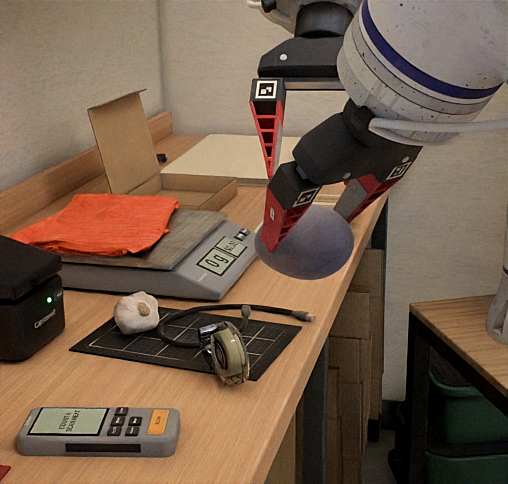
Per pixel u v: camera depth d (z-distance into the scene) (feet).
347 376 6.733
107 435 3.181
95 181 7.054
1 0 5.831
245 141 8.109
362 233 5.648
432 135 1.869
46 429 3.226
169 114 8.725
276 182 2.070
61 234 4.893
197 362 3.879
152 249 4.742
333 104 8.447
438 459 7.532
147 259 4.588
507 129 8.116
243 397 3.590
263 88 2.512
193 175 6.620
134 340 4.111
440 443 7.712
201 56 8.632
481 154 8.239
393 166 2.137
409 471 5.889
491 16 1.584
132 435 3.175
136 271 4.604
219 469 3.093
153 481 3.029
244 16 8.415
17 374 3.821
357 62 1.824
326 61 2.480
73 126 6.971
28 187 6.089
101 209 5.341
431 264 8.661
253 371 3.787
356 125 1.853
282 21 2.685
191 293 4.556
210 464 3.124
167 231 5.021
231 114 8.726
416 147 2.124
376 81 1.798
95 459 3.167
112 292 4.730
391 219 8.631
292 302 4.554
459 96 1.768
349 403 6.828
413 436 5.815
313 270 2.283
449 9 1.632
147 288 4.616
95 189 6.814
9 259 4.007
